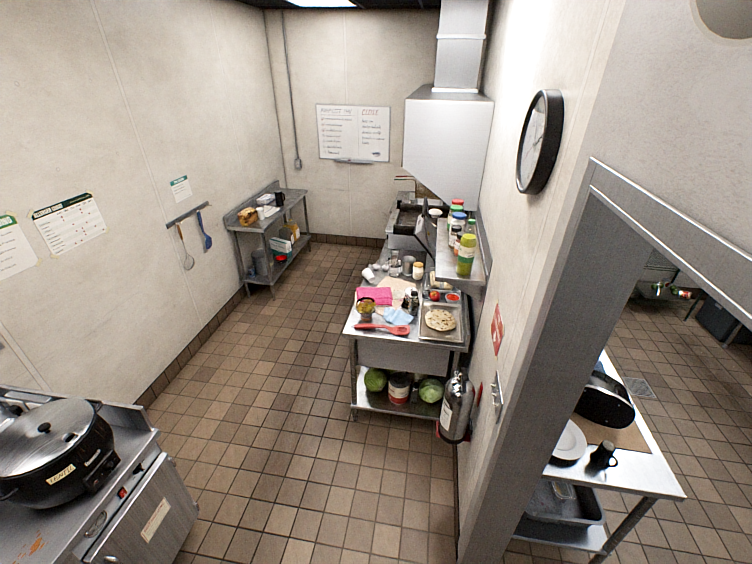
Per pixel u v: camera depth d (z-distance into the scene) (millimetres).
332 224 4984
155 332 2668
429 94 2547
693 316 3770
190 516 1814
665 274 3953
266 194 4083
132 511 1419
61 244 1918
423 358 2219
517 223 1280
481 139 2203
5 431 1207
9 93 1624
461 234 1931
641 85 567
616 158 623
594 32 769
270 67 4028
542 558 1889
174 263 2797
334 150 4412
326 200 4802
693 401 2801
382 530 1990
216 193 3252
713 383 2966
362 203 4741
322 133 4325
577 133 808
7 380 1728
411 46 3709
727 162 385
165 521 1624
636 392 2865
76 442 1193
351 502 2114
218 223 3328
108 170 2153
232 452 2373
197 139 2923
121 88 2187
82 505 1251
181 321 2946
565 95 912
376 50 3779
